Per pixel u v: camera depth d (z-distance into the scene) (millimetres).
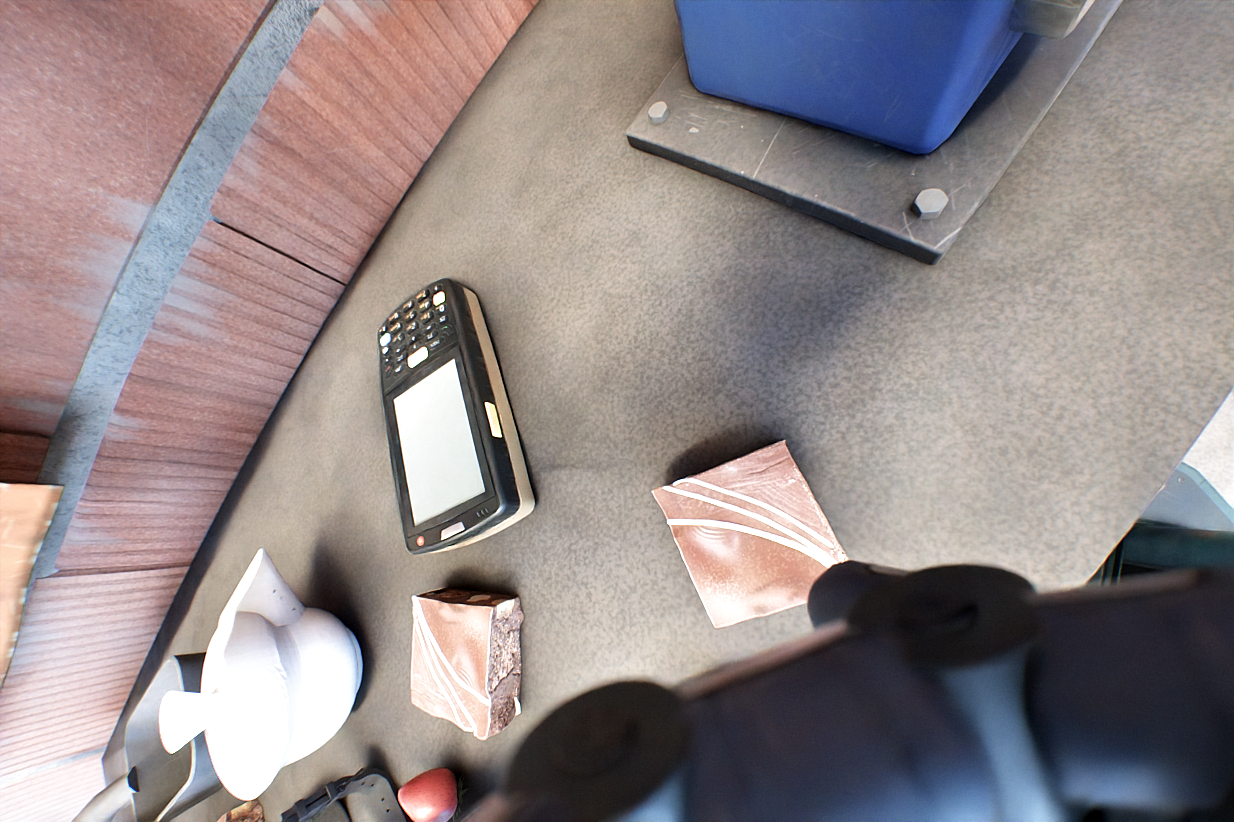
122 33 155
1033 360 121
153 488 277
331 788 170
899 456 132
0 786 297
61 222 173
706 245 178
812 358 151
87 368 212
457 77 272
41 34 138
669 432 168
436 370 198
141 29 158
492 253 236
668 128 188
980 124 132
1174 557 425
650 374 177
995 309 128
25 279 173
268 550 278
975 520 120
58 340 195
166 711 154
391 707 202
